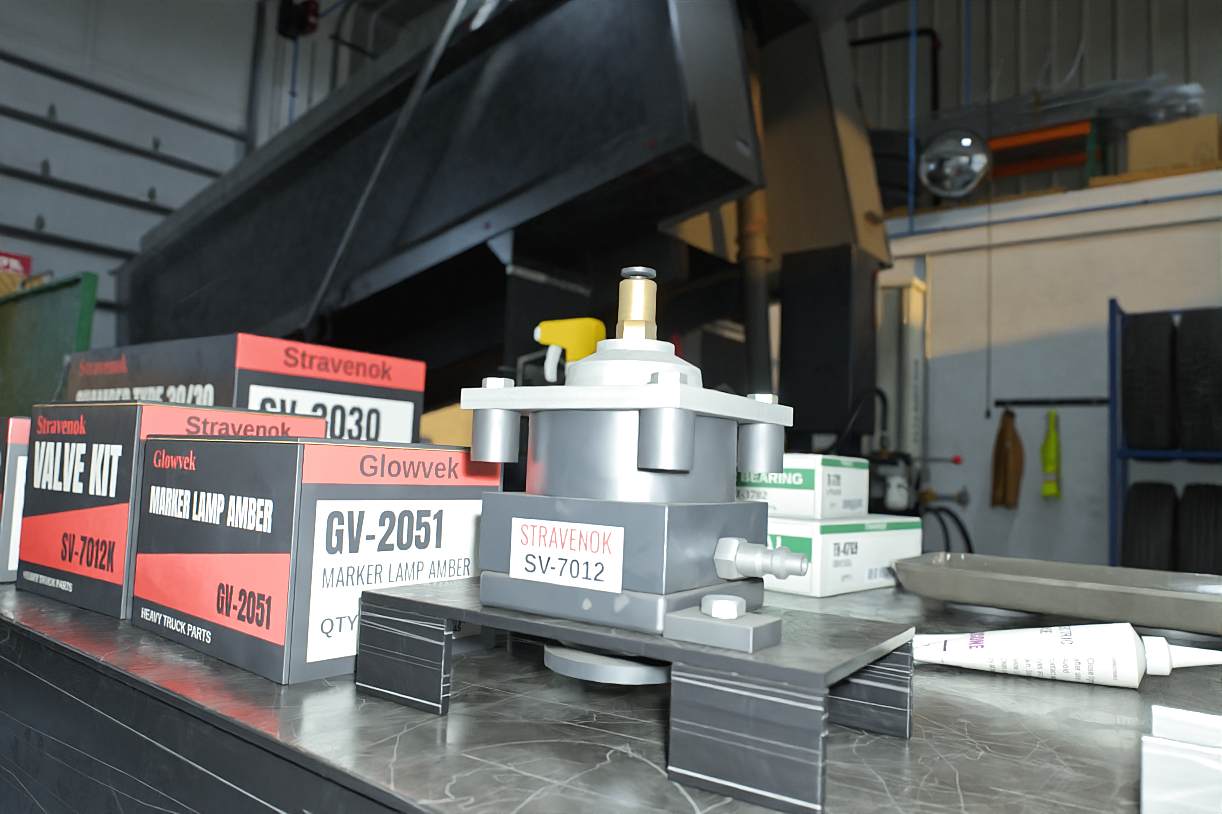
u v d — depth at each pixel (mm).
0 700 465
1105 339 6393
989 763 289
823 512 721
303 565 358
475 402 322
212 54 8922
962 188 7085
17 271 2605
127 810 357
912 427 5759
